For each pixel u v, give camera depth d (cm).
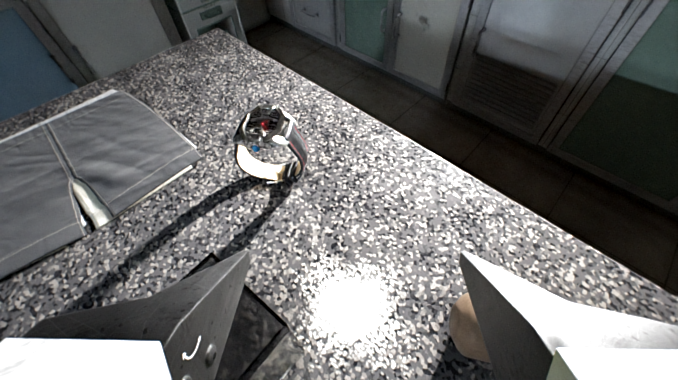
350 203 33.6
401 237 30.9
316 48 207.5
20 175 36.3
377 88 178.6
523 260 29.0
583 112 117.5
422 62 157.3
